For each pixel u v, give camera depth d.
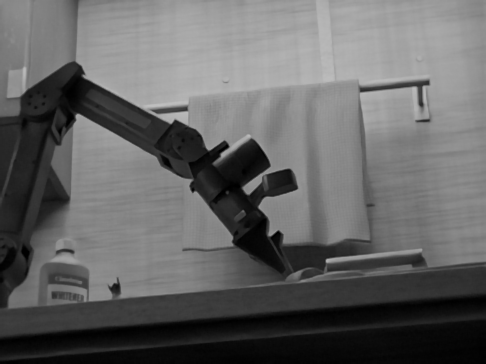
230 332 1.666
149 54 2.629
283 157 2.353
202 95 2.439
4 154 2.315
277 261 1.768
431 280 1.626
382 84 2.396
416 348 1.795
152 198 2.456
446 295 1.613
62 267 1.926
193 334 1.673
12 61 2.262
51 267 1.924
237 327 1.668
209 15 2.656
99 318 1.669
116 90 2.596
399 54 2.537
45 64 2.389
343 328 1.646
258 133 2.371
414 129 2.446
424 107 2.462
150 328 1.686
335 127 2.348
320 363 1.835
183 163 1.859
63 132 1.969
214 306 1.653
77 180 2.502
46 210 2.478
